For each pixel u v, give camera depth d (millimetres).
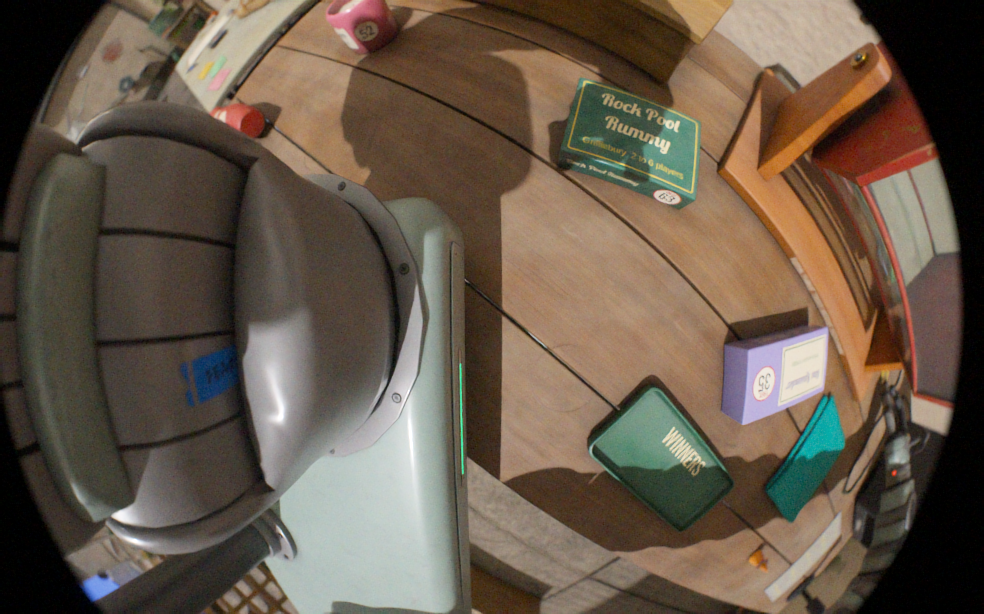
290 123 297
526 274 247
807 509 166
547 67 235
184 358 51
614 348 235
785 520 178
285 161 297
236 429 68
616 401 235
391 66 267
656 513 212
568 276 241
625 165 198
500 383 254
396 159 267
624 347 233
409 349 135
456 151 255
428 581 142
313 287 78
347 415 102
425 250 138
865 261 136
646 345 229
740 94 188
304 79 294
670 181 191
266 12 338
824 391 176
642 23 147
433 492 141
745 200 198
